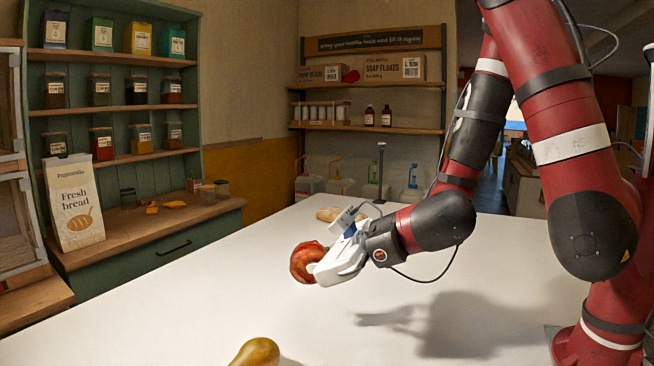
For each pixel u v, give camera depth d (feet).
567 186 0.968
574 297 2.081
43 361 1.296
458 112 1.798
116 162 3.664
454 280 2.617
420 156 7.288
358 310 2.248
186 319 2.031
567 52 0.952
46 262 2.182
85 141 3.607
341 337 1.935
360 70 7.690
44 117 3.011
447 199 1.477
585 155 0.908
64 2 2.912
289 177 8.743
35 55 2.536
